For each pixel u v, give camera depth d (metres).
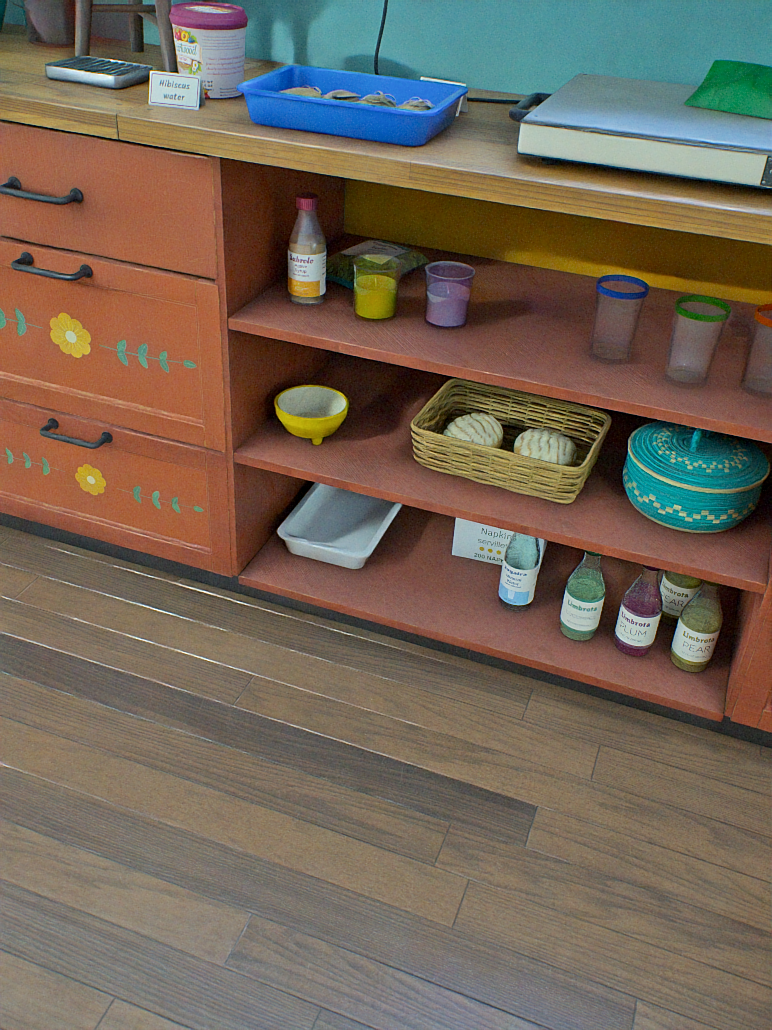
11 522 2.041
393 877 1.407
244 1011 1.239
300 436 1.673
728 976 1.314
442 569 1.848
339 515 1.970
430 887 1.397
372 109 1.298
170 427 1.670
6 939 1.302
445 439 1.588
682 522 1.507
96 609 1.854
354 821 1.484
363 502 2.014
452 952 1.318
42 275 1.545
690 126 1.250
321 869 1.412
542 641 1.694
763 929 1.375
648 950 1.338
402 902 1.375
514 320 1.574
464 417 1.678
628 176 1.261
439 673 1.759
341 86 1.485
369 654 1.790
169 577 1.945
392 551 1.887
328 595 1.766
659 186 1.230
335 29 1.712
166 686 1.696
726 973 1.318
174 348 1.592
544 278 1.737
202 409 1.629
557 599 1.792
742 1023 1.263
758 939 1.362
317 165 1.319
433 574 1.834
